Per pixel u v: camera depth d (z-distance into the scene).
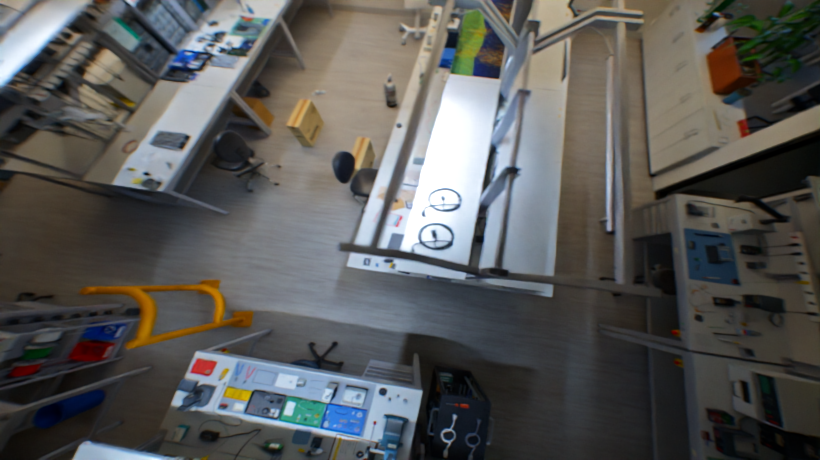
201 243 2.906
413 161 2.227
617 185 0.839
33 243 2.918
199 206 2.764
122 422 2.330
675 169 2.869
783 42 2.266
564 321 2.604
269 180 3.042
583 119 3.459
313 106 3.105
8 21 1.743
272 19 2.953
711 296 1.822
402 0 3.941
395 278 2.760
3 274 2.801
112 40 2.247
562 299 2.677
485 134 1.420
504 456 2.237
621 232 0.772
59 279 2.779
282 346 2.543
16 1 1.810
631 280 0.719
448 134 1.421
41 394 2.182
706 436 1.546
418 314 2.636
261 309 2.662
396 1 3.969
